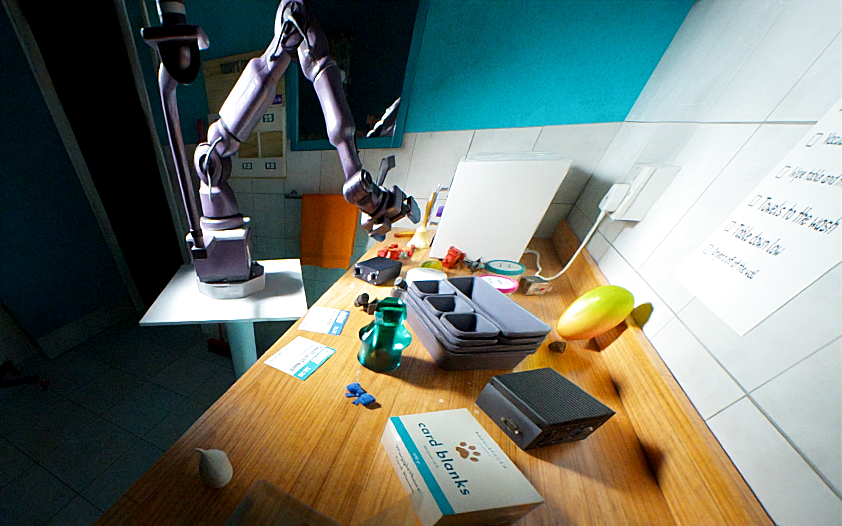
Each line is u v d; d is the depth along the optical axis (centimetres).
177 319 78.6
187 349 225.5
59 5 240.5
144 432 163.0
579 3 74.2
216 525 31.8
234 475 36.4
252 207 152.6
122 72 249.0
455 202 78.1
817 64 34.3
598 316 47.6
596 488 33.0
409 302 59.9
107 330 254.4
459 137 99.6
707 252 39.6
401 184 115.6
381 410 43.6
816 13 36.8
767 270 31.4
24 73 163.0
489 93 90.4
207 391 186.9
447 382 47.7
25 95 165.9
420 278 71.3
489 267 68.9
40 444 159.8
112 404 181.7
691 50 61.4
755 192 35.9
